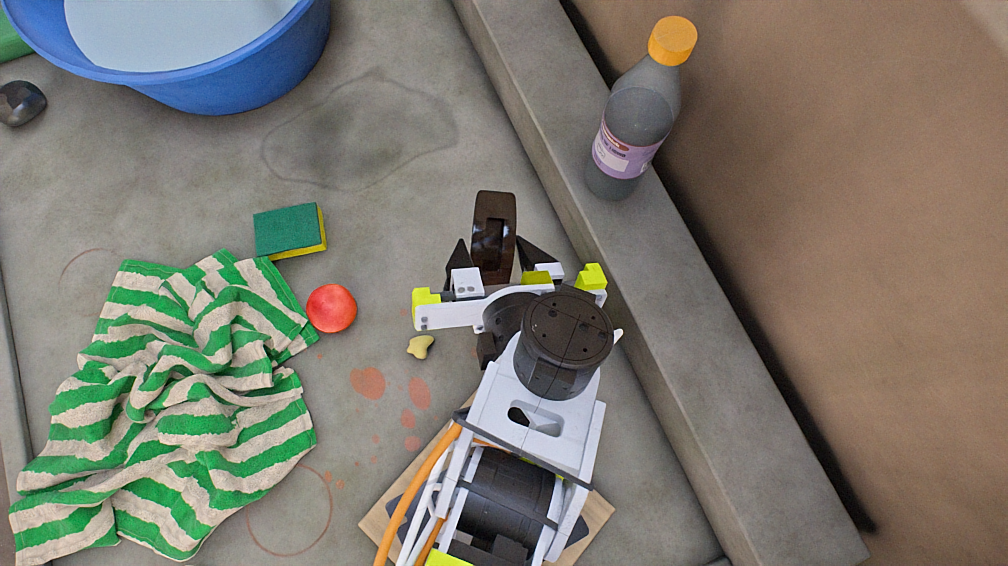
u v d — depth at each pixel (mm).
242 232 653
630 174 501
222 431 540
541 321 309
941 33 267
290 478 573
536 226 650
